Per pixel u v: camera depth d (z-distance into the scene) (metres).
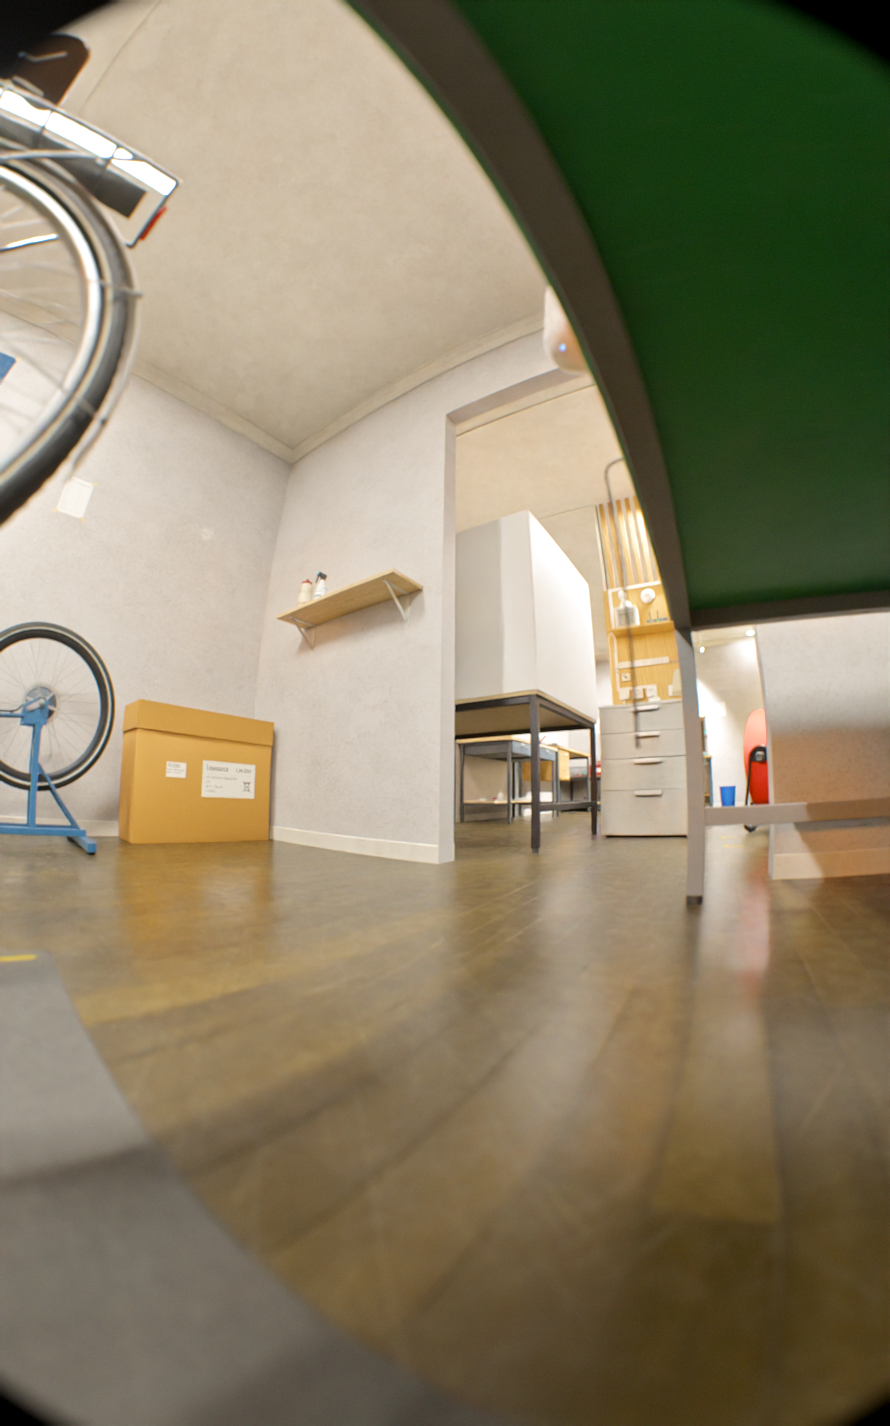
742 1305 0.067
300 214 1.029
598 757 7.088
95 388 0.273
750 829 2.173
